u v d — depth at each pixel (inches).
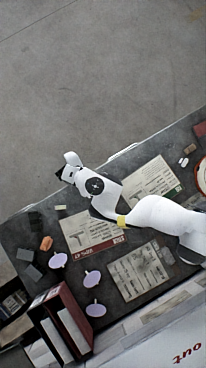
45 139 104.80
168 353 43.56
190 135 73.05
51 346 58.13
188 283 67.22
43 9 110.58
